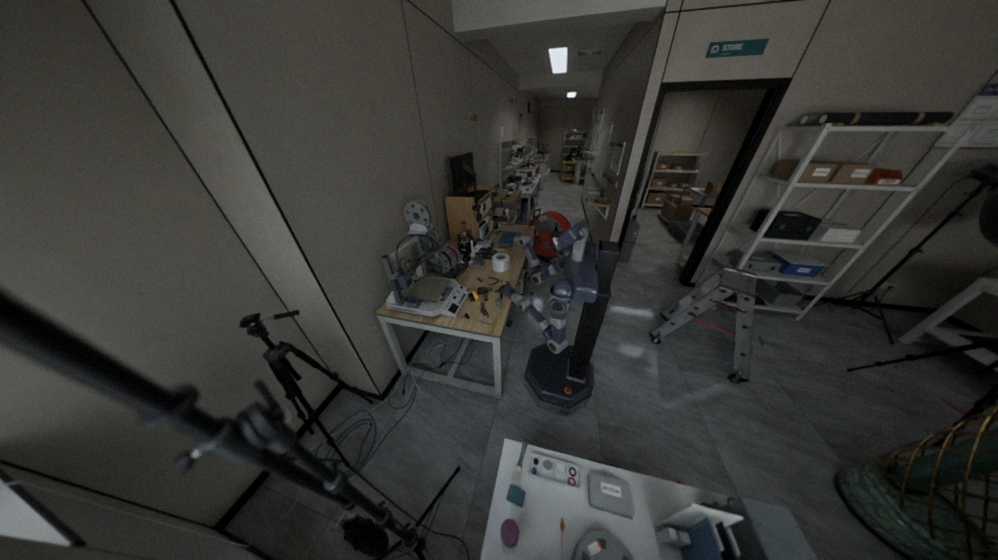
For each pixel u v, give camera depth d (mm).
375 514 655
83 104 707
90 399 778
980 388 1662
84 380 192
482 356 2123
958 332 1869
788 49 1707
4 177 609
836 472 1297
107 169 764
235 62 769
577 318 2506
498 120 4022
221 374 1128
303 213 1061
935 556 940
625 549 670
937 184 1861
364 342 1537
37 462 694
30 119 633
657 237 4258
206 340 1063
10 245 627
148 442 915
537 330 2377
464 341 2161
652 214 5382
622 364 1998
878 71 1641
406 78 1625
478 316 1501
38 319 166
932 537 936
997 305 1995
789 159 2042
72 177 705
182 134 878
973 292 1706
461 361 2020
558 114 9672
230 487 1203
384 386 1792
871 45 1588
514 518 782
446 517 1217
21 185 632
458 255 1968
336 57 1113
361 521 760
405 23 1541
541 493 837
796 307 2357
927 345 2019
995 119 1595
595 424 1595
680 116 4968
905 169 1868
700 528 613
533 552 713
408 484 1341
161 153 873
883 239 2155
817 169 1767
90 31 701
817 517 1147
